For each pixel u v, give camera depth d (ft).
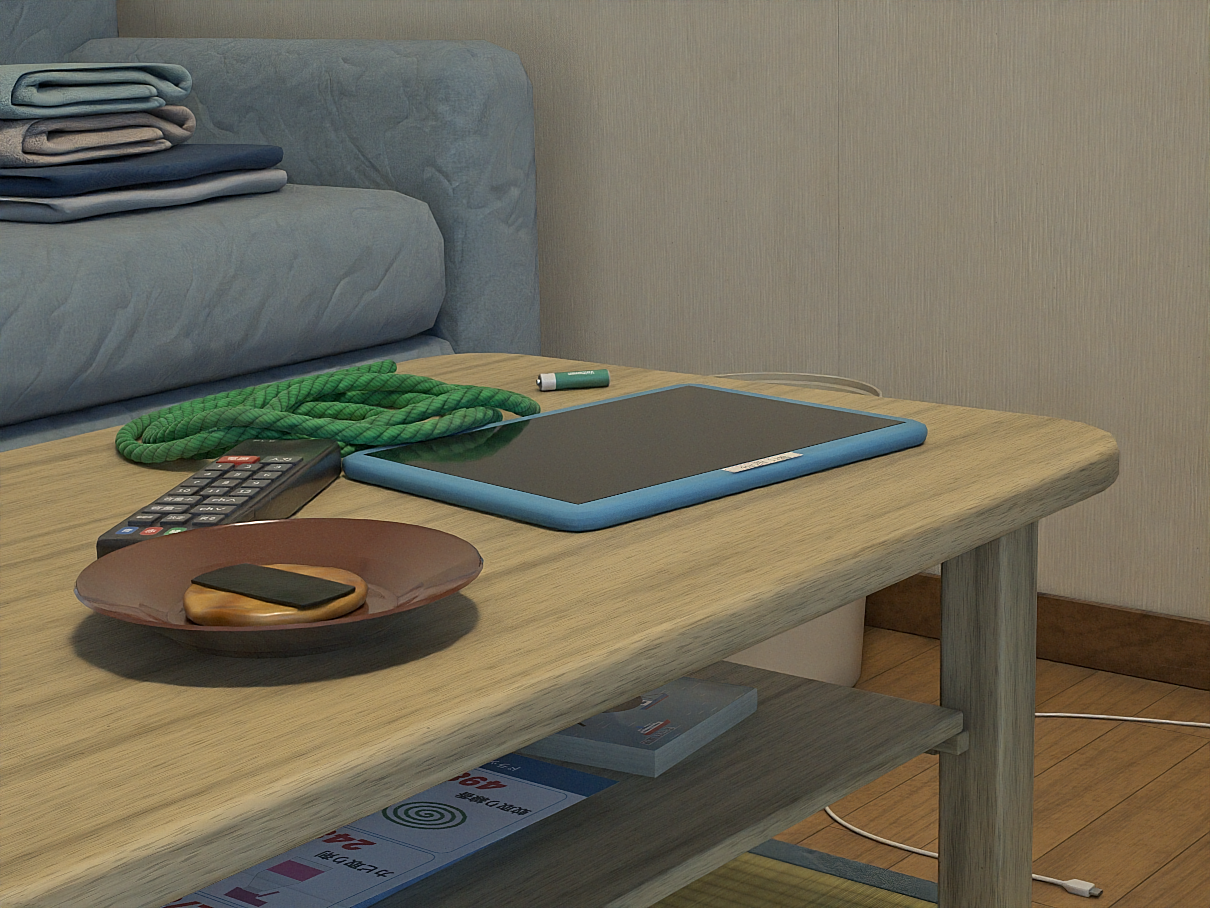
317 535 3.134
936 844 5.219
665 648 2.871
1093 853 5.146
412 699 2.622
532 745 3.772
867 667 6.503
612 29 7.098
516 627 2.891
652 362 7.251
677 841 3.396
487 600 3.014
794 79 6.712
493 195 6.970
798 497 3.532
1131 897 4.905
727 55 6.846
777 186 6.822
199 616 2.849
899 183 6.556
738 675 4.161
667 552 3.230
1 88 6.249
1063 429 3.972
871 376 6.741
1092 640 6.418
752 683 4.114
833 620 6.182
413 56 6.966
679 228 7.082
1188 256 6.042
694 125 6.971
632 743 3.688
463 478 3.557
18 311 5.586
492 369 4.675
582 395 4.380
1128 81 6.055
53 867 2.162
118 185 6.280
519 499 3.420
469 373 4.637
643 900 3.243
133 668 2.762
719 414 3.989
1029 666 3.976
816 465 3.679
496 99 6.921
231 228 6.208
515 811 3.405
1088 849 5.169
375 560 3.062
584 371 4.442
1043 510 3.658
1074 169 6.202
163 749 2.477
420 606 2.749
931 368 6.606
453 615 2.950
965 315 6.502
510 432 3.883
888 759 3.753
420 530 3.101
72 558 3.278
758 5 6.742
